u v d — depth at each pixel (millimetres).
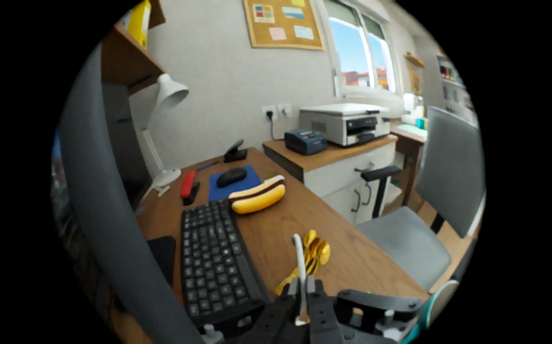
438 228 422
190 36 537
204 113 758
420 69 1279
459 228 242
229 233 314
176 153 781
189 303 174
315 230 306
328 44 787
